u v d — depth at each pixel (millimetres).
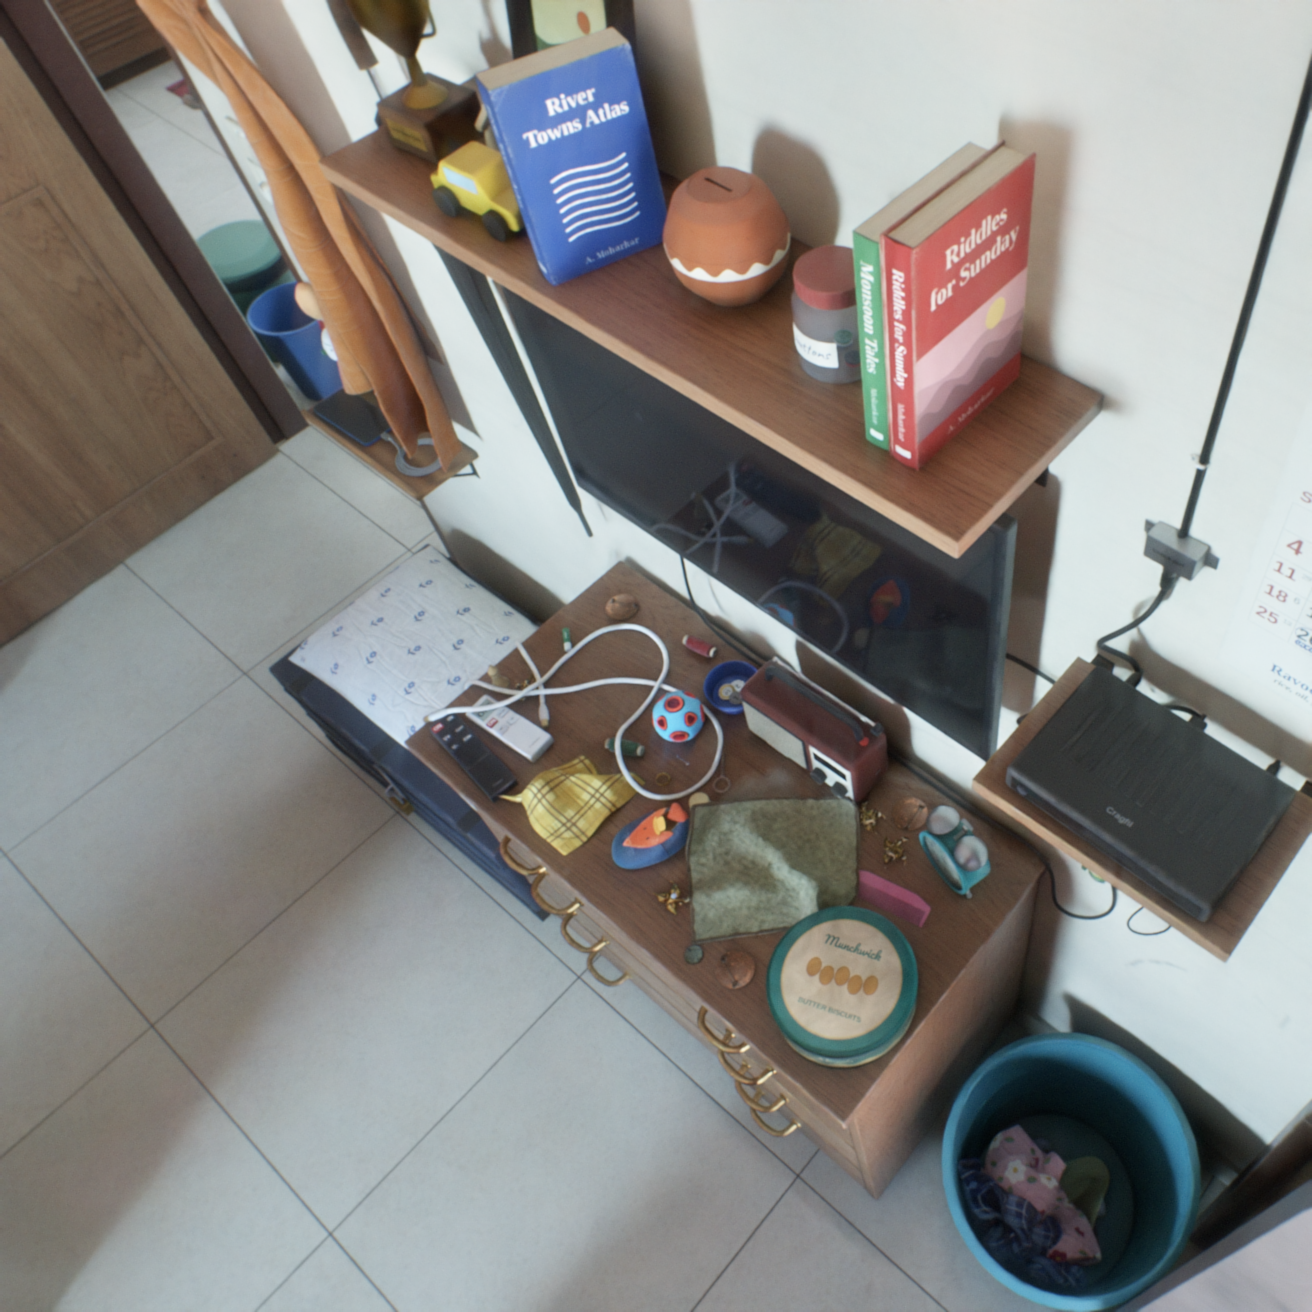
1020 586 1204
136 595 2909
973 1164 1889
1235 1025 1609
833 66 880
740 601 1737
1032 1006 2157
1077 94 757
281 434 3202
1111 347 890
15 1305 2013
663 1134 2155
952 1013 1659
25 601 2810
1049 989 2026
